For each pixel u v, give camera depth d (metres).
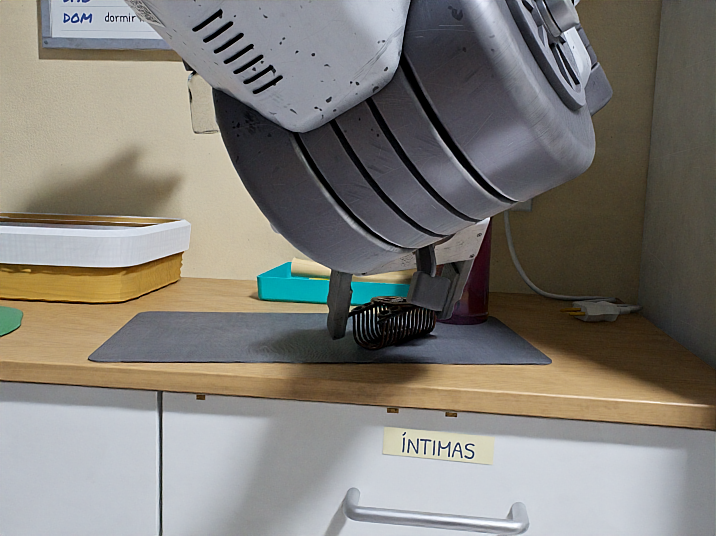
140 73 1.029
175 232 0.933
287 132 0.204
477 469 0.554
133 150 1.044
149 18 0.194
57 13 1.022
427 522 0.525
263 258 1.039
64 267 0.808
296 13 0.173
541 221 0.982
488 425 0.548
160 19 0.188
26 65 1.049
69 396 0.590
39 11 1.037
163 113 1.032
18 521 0.610
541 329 0.750
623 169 0.961
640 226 0.967
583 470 0.543
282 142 0.205
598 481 0.543
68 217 1.027
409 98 0.188
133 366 0.569
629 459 0.538
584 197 0.971
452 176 0.199
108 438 0.590
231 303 0.845
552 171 0.201
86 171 1.057
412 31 0.183
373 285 0.839
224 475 0.581
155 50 1.019
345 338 0.676
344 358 0.604
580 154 0.203
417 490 0.562
